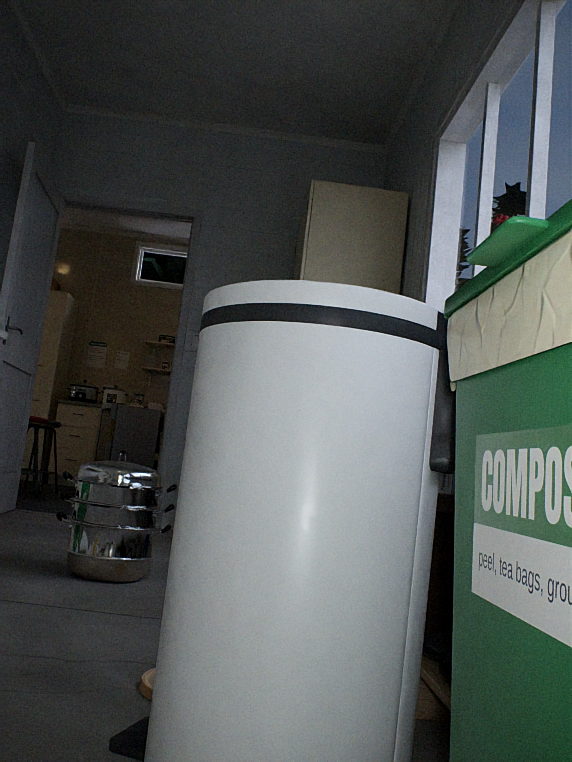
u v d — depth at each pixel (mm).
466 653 531
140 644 1681
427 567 861
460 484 576
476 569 521
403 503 809
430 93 3557
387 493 796
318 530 769
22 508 4488
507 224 414
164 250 8240
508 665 448
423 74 3749
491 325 506
